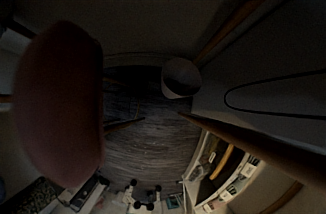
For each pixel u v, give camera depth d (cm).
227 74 16.0
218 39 8.8
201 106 35.1
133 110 43.5
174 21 10.0
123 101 42.4
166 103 45.7
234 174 9.5
